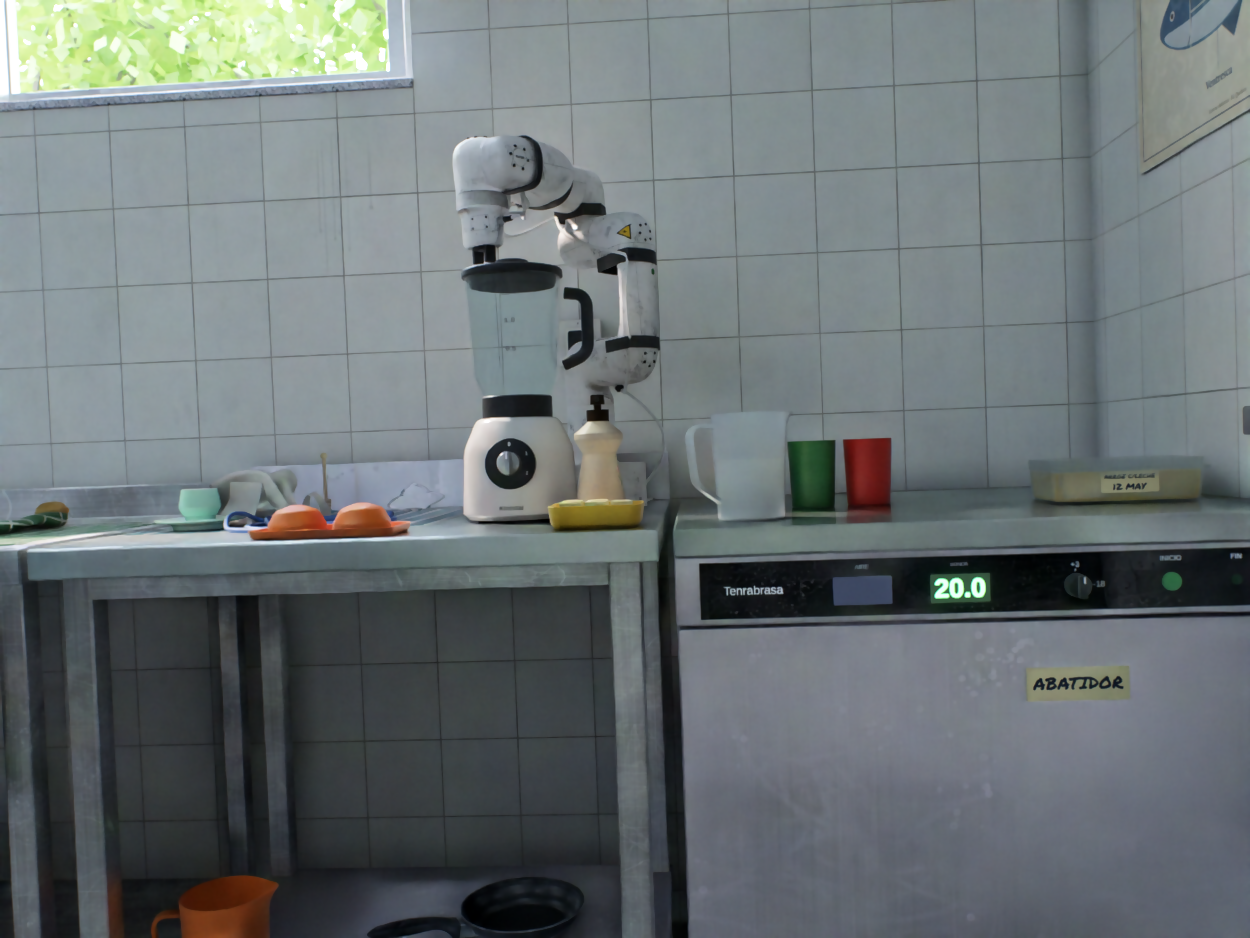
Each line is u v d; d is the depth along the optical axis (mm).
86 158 2034
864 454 1560
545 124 1977
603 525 1309
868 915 1271
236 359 2027
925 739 1260
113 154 2031
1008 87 1923
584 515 1307
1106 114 1838
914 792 1263
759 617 1267
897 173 1940
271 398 2025
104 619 1380
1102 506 1377
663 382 1978
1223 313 1460
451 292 1998
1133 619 1241
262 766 2048
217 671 2048
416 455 2011
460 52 1983
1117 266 1814
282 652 1963
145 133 2026
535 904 1792
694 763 1278
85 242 2039
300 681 2038
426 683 2023
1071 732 1249
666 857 1921
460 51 1983
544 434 1487
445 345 2001
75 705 1356
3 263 2051
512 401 1492
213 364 2030
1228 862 1242
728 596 1269
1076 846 1253
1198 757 1241
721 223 1962
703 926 1284
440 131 1990
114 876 1382
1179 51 1551
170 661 2053
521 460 1463
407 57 2075
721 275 1965
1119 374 1822
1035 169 1924
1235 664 1235
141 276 2034
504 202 1574
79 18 4937
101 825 1359
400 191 1998
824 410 1961
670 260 1970
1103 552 1240
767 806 1274
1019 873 1258
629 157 1969
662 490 1956
